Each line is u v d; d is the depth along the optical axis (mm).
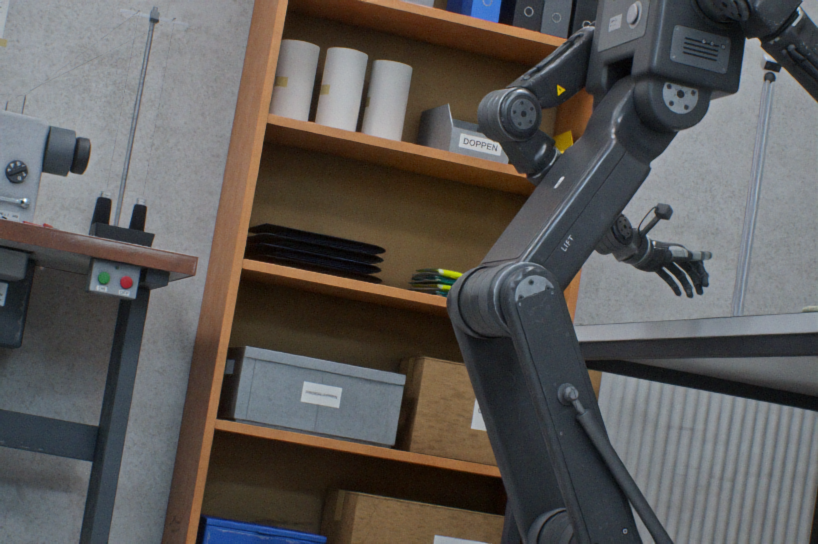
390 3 4799
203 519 4686
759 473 5228
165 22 4944
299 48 4843
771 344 3343
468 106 5137
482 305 3346
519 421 3544
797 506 5249
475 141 4870
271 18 4757
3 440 4567
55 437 4601
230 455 4916
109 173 4885
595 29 3641
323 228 5013
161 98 4931
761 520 5217
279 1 4718
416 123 5096
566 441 3292
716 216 5334
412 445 4780
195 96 4955
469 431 4815
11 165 4458
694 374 4425
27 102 4837
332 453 4989
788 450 5255
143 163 4910
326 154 5020
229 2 4992
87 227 4863
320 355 4994
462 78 5137
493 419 3530
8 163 4473
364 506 4720
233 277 4653
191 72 4956
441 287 4822
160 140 4925
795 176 5407
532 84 3620
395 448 4915
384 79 4905
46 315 4824
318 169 5017
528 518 3540
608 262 5240
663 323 3726
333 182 5026
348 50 4846
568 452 3292
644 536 5123
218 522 4656
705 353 3565
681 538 5152
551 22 4913
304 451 4969
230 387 4728
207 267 4941
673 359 4145
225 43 4984
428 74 5112
